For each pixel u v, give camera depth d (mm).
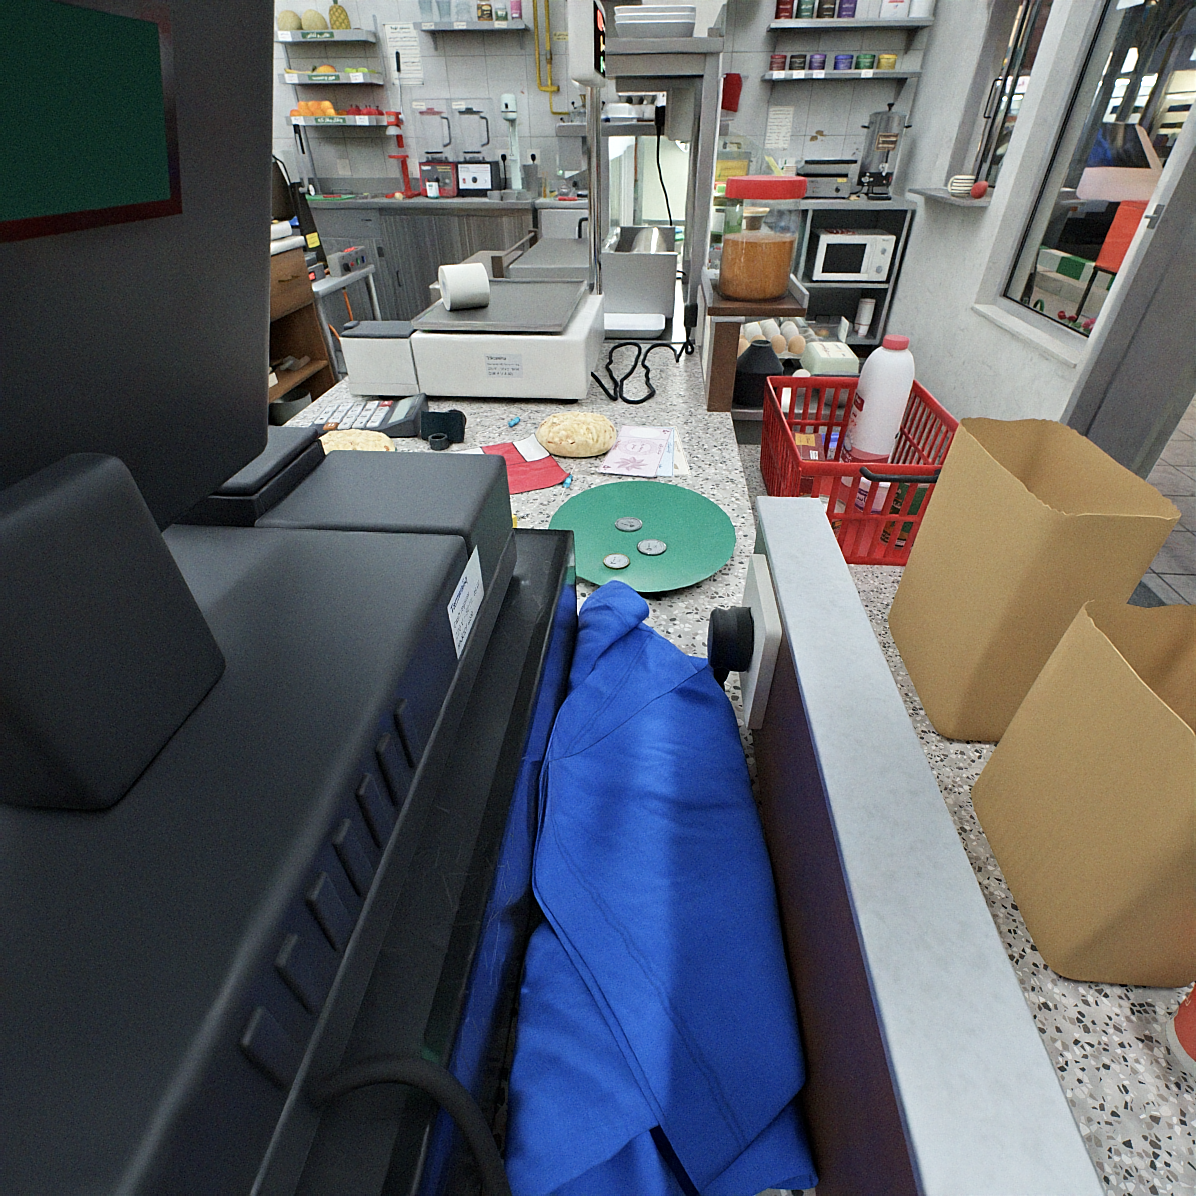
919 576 736
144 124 148
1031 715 520
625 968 284
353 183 4298
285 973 148
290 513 299
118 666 164
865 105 3841
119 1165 110
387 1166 170
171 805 169
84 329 152
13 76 116
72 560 150
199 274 187
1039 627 575
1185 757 376
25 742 147
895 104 3827
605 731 411
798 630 312
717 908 300
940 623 679
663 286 1294
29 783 158
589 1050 257
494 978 248
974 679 620
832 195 3747
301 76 3773
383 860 210
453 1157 200
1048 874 490
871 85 3783
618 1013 269
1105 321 1972
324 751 184
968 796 621
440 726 260
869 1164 190
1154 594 2062
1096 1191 147
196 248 182
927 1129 156
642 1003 273
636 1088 252
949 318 3197
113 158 143
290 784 175
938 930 195
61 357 148
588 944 292
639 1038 263
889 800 232
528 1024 267
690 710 399
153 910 146
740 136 3982
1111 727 432
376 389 943
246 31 173
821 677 285
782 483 988
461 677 287
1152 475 2771
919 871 210
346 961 185
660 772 368
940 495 692
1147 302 1898
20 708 141
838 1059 222
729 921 293
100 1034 126
